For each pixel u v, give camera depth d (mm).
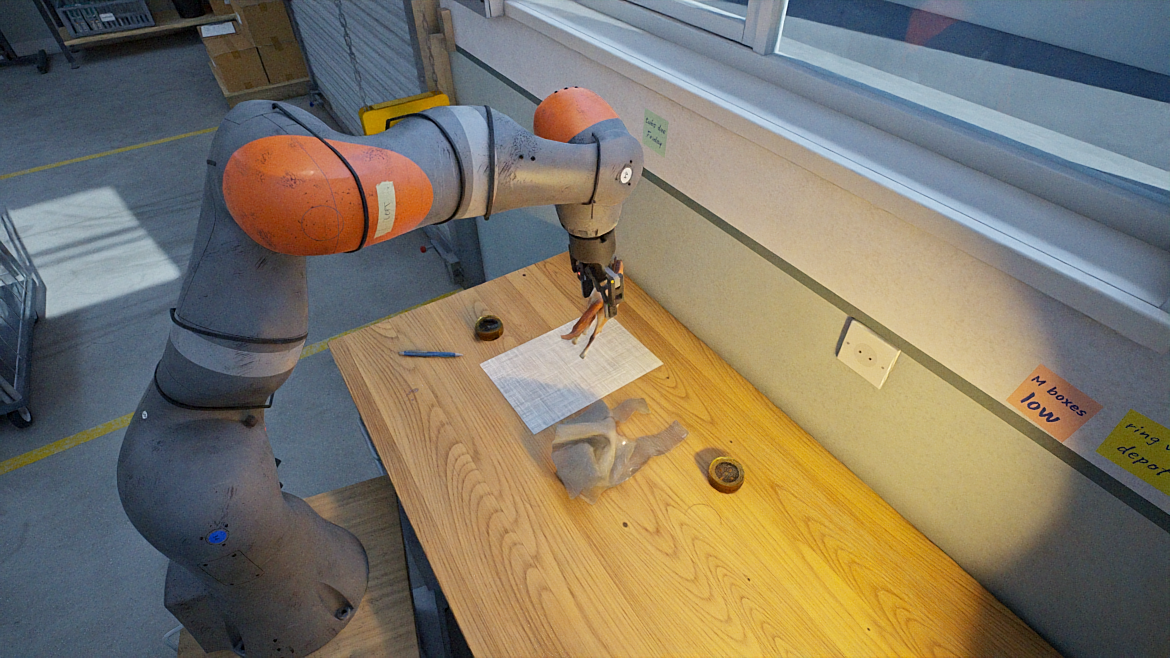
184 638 953
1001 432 788
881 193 779
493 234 2267
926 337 830
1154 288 611
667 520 983
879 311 882
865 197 802
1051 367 701
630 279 1460
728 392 1187
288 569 849
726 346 1249
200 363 632
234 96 4036
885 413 948
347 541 1014
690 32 1153
